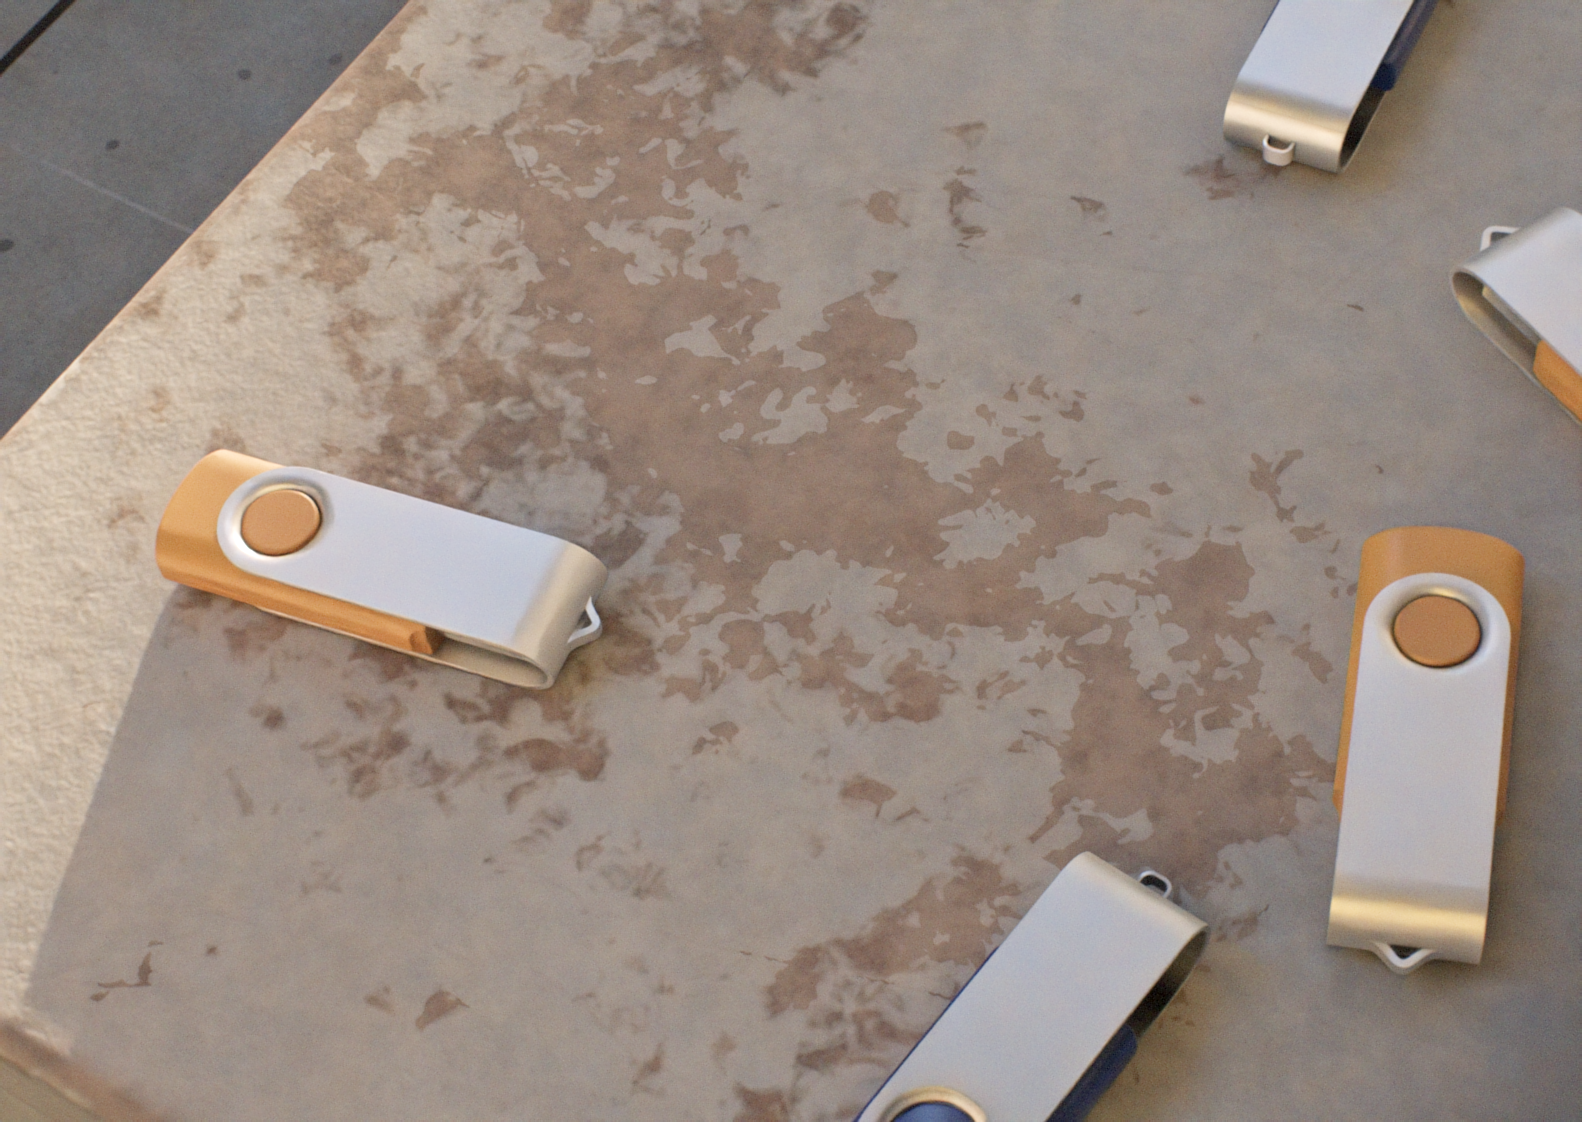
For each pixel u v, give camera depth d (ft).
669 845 1.152
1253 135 1.293
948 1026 1.058
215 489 1.230
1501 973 1.091
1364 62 1.287
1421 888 1.076
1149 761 1.153
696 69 1.373
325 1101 1.107
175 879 1.164
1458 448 1.219
